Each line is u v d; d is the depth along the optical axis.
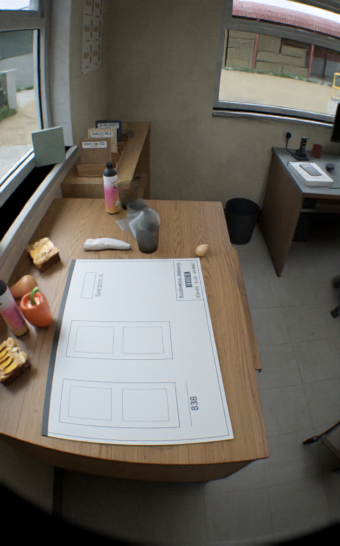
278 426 1.251
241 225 2.359
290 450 1.124
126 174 1.415
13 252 0.867
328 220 2.834
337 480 0.927
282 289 2.100
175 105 2.136
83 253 0.966
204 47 1.889
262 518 0.792
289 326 1.825
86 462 0.567
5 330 0.663
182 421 0.541
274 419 1.288
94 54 1.558
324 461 1.042
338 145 2.377
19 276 0.838
